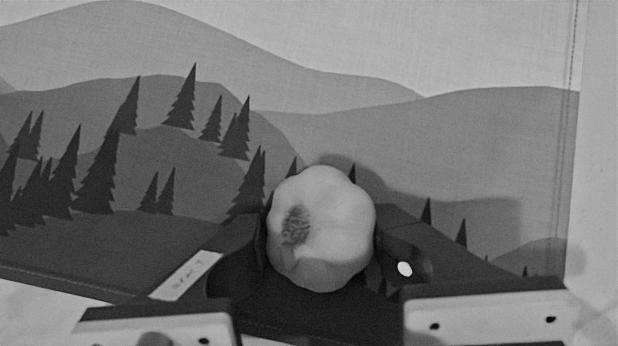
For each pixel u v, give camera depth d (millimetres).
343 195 162
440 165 203
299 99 212
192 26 222
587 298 190
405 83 212
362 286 193
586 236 195
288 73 215
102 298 196
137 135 211
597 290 190
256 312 192
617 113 206
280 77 215
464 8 220
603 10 218
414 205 200
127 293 196
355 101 211
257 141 208
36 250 201
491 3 220
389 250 163
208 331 114
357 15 221
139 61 219
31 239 202
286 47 218
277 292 194
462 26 218
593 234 195
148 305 122
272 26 221
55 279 198
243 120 211
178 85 216
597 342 186
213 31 221
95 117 214
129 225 202
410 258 156
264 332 190
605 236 195
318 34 219
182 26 223
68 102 216
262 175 205
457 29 217
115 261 199
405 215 172
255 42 219
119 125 213
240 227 176
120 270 198
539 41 214
